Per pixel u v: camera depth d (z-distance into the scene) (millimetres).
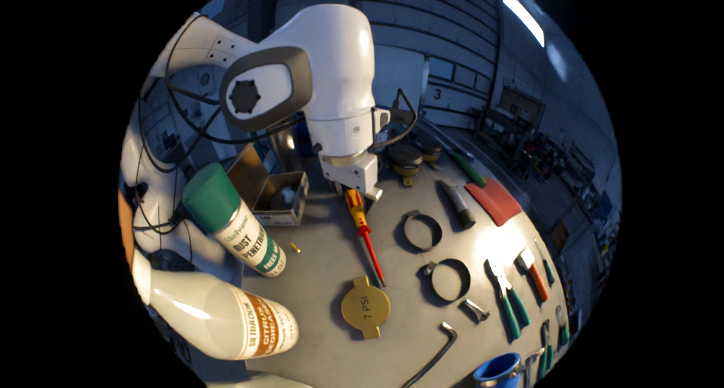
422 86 1232
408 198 346
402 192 360
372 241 267
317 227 283
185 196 66
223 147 2056
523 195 1719
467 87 2703
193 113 1328
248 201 238
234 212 117
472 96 2885
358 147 173
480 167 470
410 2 1158
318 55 89
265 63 68
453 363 99
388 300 182
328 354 123
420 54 999
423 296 194
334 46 85
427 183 387
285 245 249
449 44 1903
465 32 1578
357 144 170
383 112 204
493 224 289
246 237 135
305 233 272
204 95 1382
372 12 1375
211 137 128
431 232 281
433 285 206
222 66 92
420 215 301
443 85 2634
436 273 221
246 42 88
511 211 307
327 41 80
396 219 304
